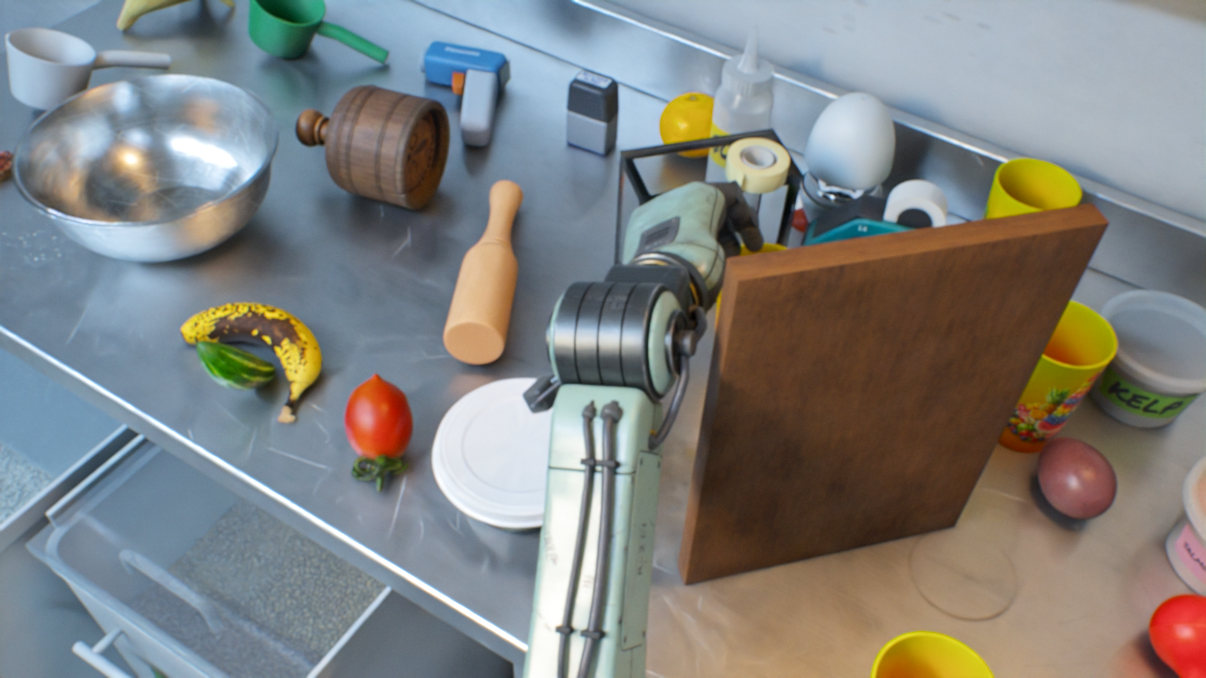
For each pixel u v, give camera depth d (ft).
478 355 3.207
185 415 3.080
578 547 1.972
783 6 3.792
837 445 2.476
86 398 3.224
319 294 3.431
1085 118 3.468
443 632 4.094
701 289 2.323
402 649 3.804
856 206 3.251
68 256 3.485
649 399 2.086
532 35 4.387
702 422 2.353
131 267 3.467
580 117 3.903
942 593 2.821
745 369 2.165
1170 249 3.501
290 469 2.975
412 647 3.880
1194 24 3.114
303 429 3.069
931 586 2.834
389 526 2.869
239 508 4.361
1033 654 2.718
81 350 3.222
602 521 1.956
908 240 2.059
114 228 3.131
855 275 2.037
